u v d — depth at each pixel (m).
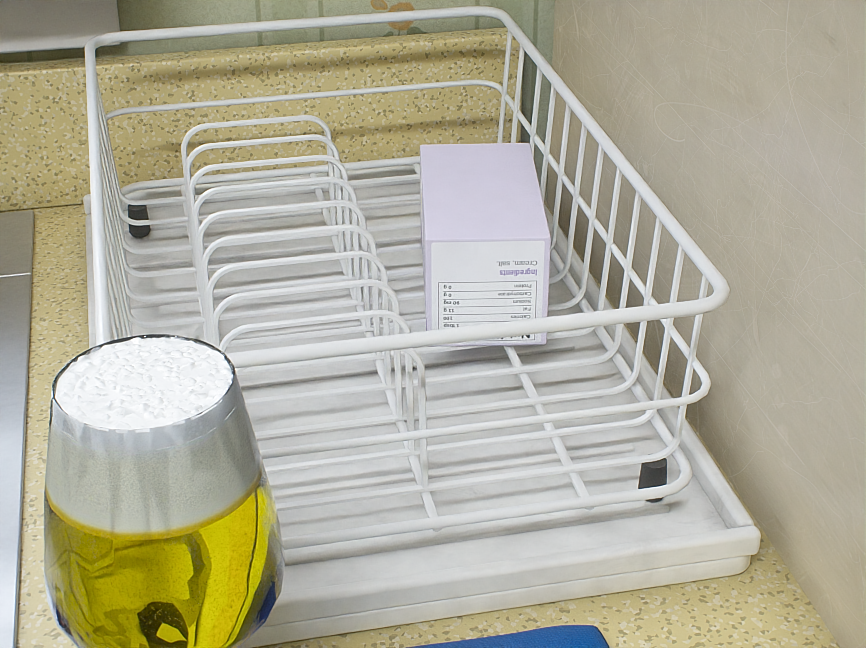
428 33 1.036
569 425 0.767
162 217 0.983
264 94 1.016
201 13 1.001
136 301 0.884
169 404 0.473
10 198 1.014
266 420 0.772
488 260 0.760
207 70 0.999
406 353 0.681
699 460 0.721
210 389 0.481
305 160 0.819
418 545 0.680
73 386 0.482
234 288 0.844
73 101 0.990
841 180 0.590
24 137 0.995
